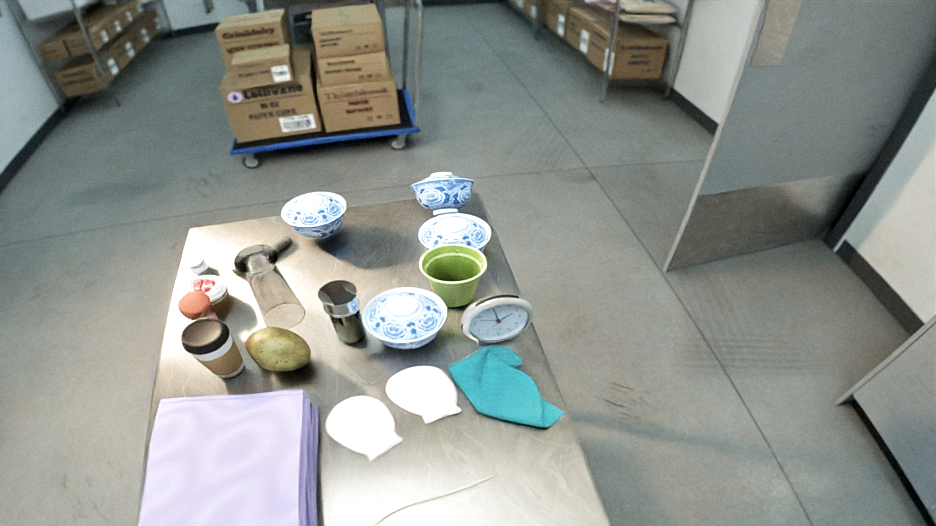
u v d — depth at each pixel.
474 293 0.826
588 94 3.237
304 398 0.650
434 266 0.826
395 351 0.770
